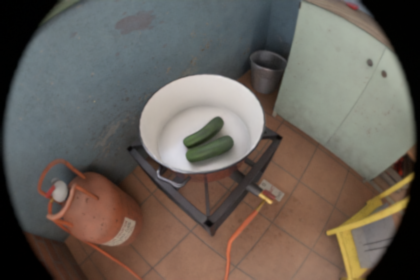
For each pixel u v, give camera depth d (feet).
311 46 2.242
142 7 1.690
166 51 2.482
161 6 1.873
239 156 1.880
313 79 2.638
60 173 2.020
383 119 1.939
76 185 1.425
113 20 1.533
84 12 1.184
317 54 2.262
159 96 1.887
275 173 3.367
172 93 2.002
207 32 2.853
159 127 2.040
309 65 2.513
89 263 2.414
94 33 1.458
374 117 2.080
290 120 3.693
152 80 2.632
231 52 3.800
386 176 2.619
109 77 1.999
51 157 1.783
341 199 2.949
